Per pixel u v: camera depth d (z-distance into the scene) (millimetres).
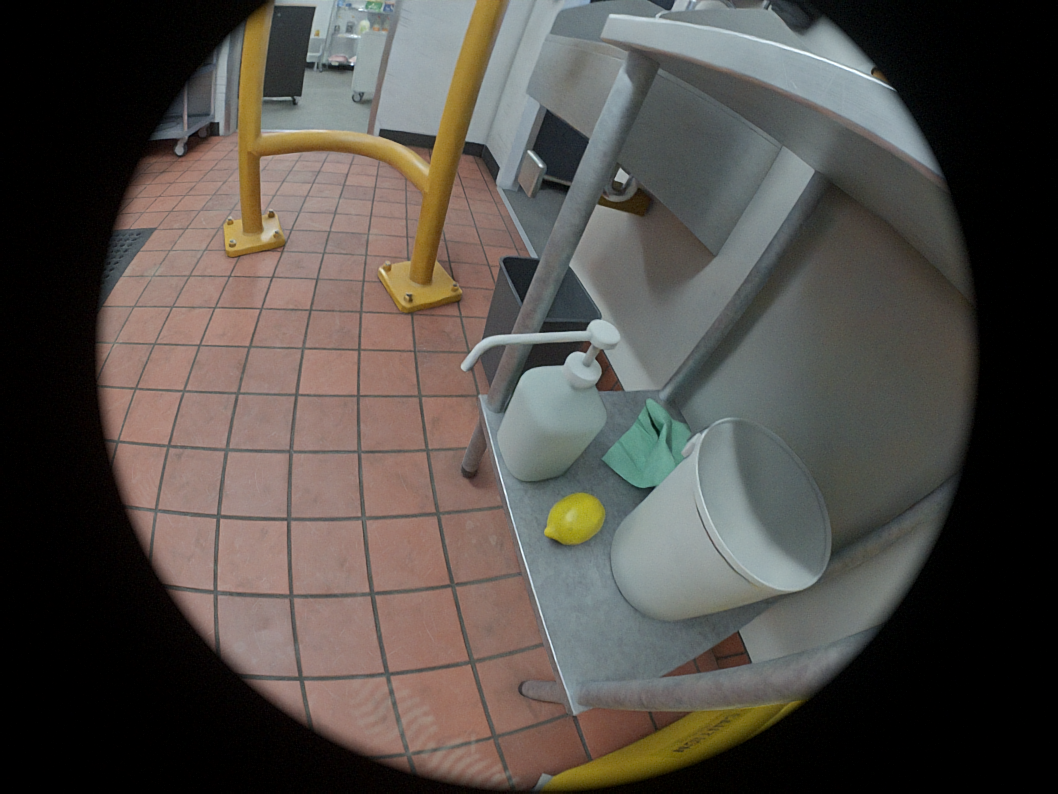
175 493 540
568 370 503
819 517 419
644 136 539
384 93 1982
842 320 525
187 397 691
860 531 454
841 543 482
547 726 498
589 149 390
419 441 876
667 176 605
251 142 901
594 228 1239
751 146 590
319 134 1057
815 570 350
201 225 1110
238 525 570
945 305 354
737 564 324
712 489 581
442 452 877
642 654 440
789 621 534
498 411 684
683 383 816
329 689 433
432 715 463
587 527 509
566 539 508
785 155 601
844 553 432
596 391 532
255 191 1030
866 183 246
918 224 211
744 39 174
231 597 470
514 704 519
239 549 540
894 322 436
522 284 1049
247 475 649
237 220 1153
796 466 478
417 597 622
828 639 447
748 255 709
